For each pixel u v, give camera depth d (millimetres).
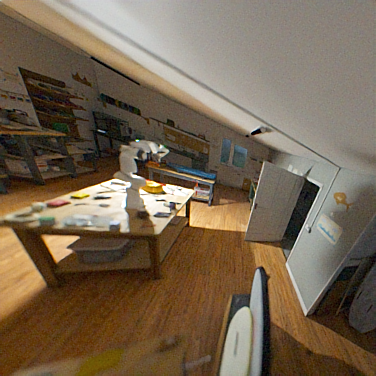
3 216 983
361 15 211
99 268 1398
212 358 1322
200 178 3423
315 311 2143
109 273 1455
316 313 2158
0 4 1464
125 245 1590
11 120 2051
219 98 1152
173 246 2236
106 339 1170
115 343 1171
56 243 1626
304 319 2048
